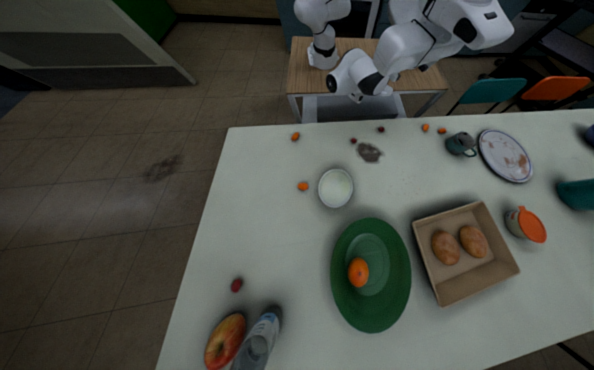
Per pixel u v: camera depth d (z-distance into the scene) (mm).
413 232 603
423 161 750
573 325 526
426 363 450
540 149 864
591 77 1453
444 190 694
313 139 739
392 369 437
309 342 444
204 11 2022
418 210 643
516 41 2250
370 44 1175
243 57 1895
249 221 561
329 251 546
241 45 1990
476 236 575
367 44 1171
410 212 636
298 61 1002
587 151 895
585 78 1074
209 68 1755
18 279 883
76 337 813
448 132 848
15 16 958
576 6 1339
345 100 1462
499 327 503
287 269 512
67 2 940
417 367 444
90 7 976
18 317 822
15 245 944
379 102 1497
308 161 687
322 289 498
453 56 2398
